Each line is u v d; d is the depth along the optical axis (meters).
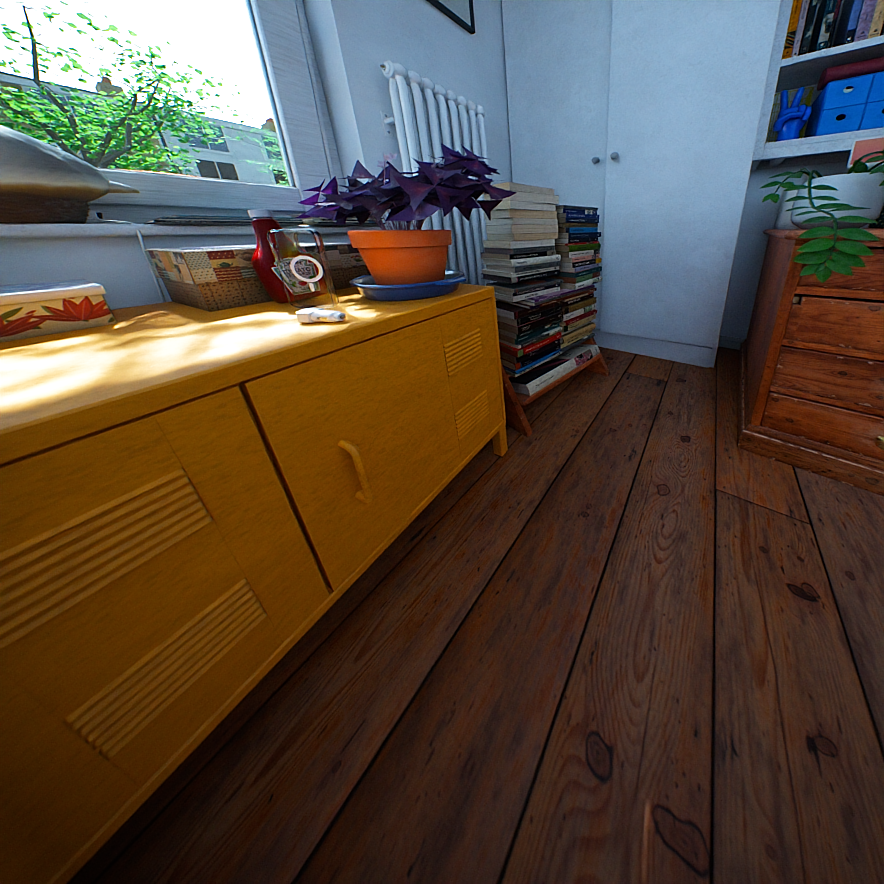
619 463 0.732
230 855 0.276
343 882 0.264
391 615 0.448
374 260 0.493
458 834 0.284
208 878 0.266
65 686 0.211
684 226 1.098
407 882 0.263
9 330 0.335
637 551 0.531
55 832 0.215
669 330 1.242
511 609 0.453
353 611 0.453
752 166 1.112
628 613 0.445
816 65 0.910
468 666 0.394
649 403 0.982
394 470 0.450
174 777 0.316
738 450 0.769
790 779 0.310
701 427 0.859
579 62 1.125
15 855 0.201
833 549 0.530
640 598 0.463
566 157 1.260
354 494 0.395
